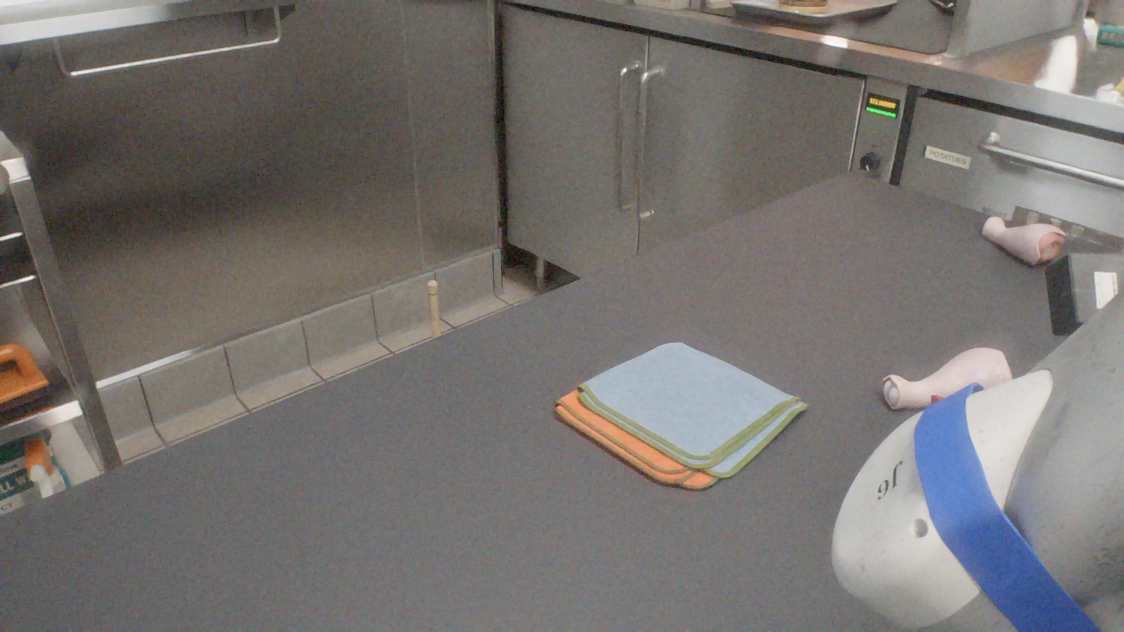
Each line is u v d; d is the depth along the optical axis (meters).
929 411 0.366
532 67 2.140
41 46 1.509
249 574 0.584
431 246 2.327
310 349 2.171
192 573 0.583
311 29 1.855
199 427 1.958
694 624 0.550
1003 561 0.304
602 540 0.618
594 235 2.175
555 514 0.642
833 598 0.569
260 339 2.059
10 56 1.444
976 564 0.309
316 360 2.197
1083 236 1.258
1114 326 0.292
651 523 0.634
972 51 1.440
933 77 1.347
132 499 0.649
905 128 1.454
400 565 0.594
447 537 0.619
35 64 1.513
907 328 0.896
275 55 1.823
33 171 1.581
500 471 0.686
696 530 0.627
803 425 0.743
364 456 0.701
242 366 2.053
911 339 0.876
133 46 1.619
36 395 1.093
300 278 2.083
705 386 0.774
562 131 2.134
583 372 0.816
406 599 0.567
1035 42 1.543
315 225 2.055
